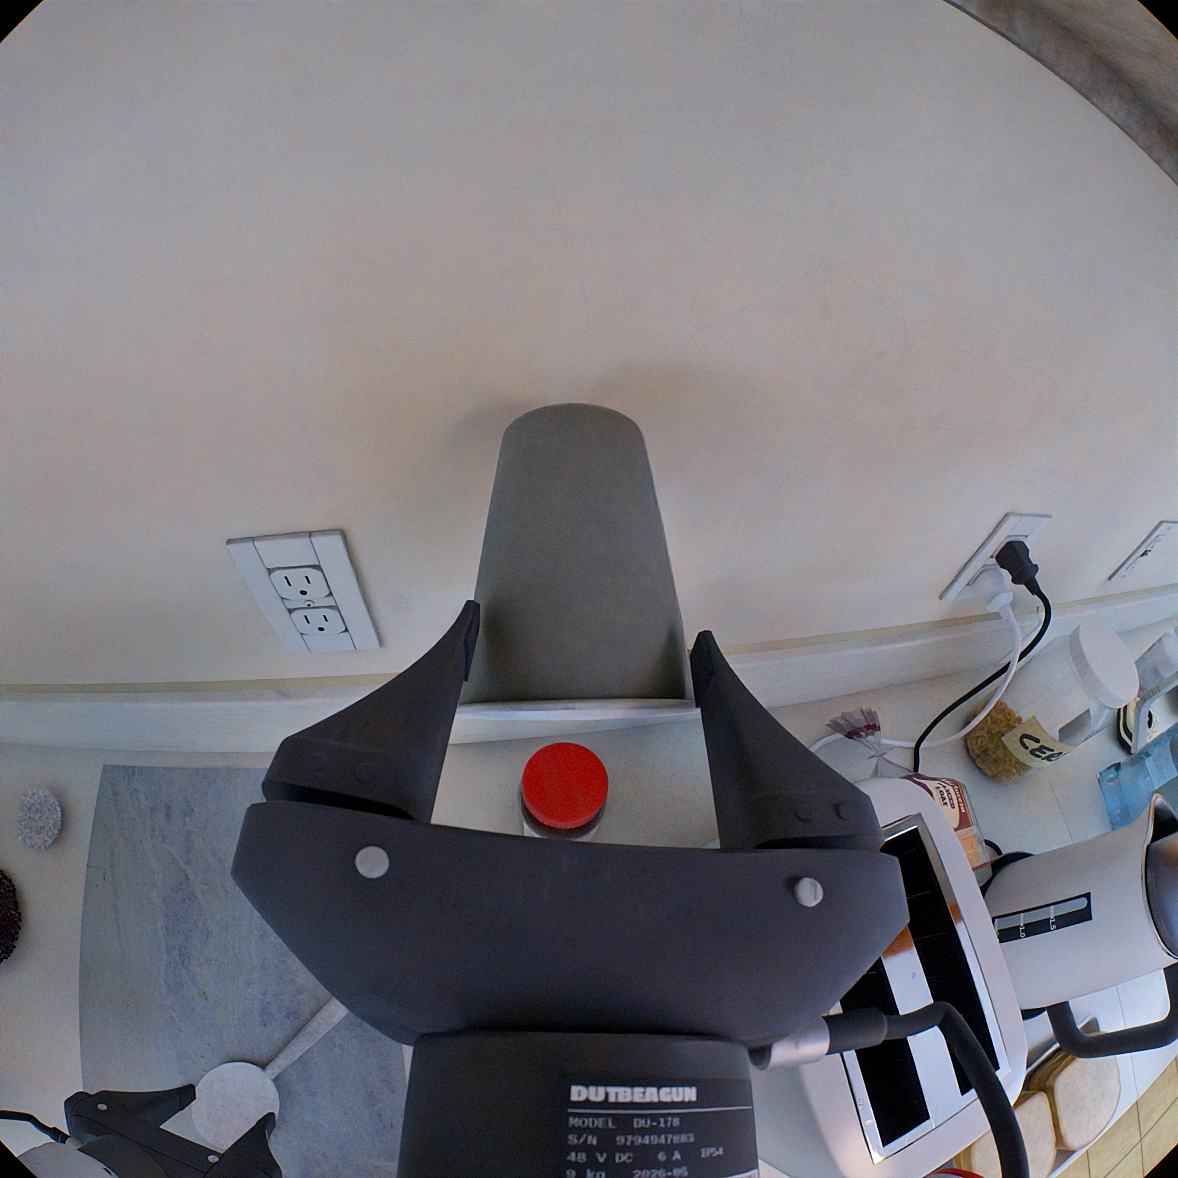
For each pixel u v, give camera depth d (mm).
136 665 338
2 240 105
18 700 324
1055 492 351
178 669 351
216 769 422
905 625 482
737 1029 68
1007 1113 55
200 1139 217
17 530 214
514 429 201
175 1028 273
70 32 60
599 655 159
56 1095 188
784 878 90
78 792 375
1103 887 258
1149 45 56
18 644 288
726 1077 59
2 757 367
